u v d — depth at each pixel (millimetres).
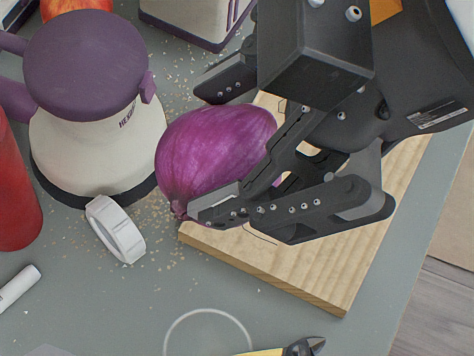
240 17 693
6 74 708
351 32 254
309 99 265
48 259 628
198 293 605
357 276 580
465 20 231
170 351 588
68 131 588
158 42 708
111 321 602
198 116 412
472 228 1401
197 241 606
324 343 577
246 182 364
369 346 576
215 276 610
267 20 268
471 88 292
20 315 611
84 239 633
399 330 1338
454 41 283
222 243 600
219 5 637
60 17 561
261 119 421
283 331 587
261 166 362
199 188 402
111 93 532
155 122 620
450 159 633
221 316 596
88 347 595
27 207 587
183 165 405
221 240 601
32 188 594
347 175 319
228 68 409
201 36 683
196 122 408
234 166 396
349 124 329
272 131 422
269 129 419
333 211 324
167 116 674
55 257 629
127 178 612
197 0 645
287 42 251
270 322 590
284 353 571
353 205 317
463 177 1444
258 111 430
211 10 645
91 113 535
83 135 585
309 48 243
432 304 1351
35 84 541
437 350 1318
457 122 315
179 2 660
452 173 628
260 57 266
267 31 266
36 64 545
